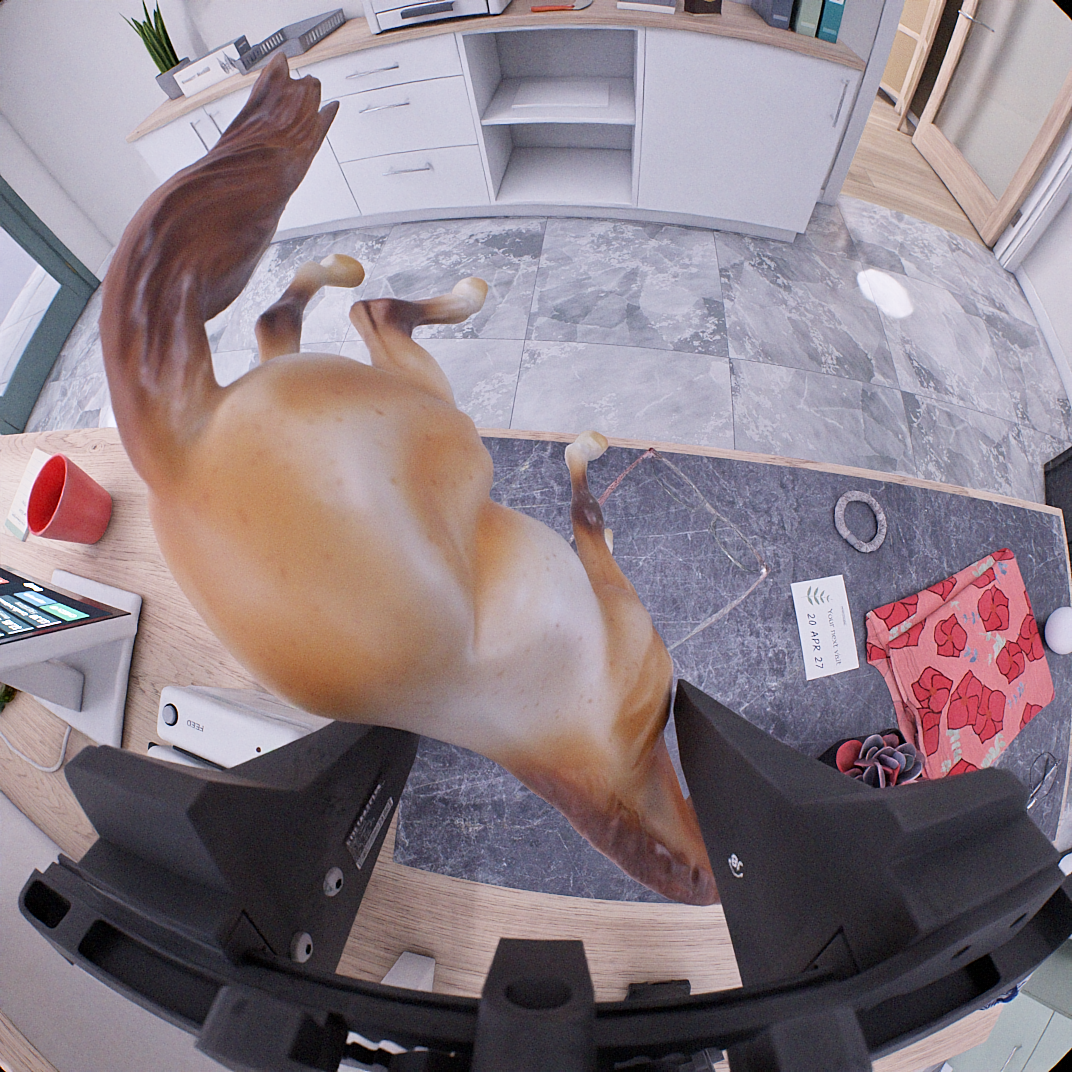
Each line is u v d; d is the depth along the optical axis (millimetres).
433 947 328
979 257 1378
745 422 1238
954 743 316
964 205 1452
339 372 68
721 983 290
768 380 1270
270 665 61
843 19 724
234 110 1012
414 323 106
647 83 943
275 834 58
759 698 367
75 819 380
